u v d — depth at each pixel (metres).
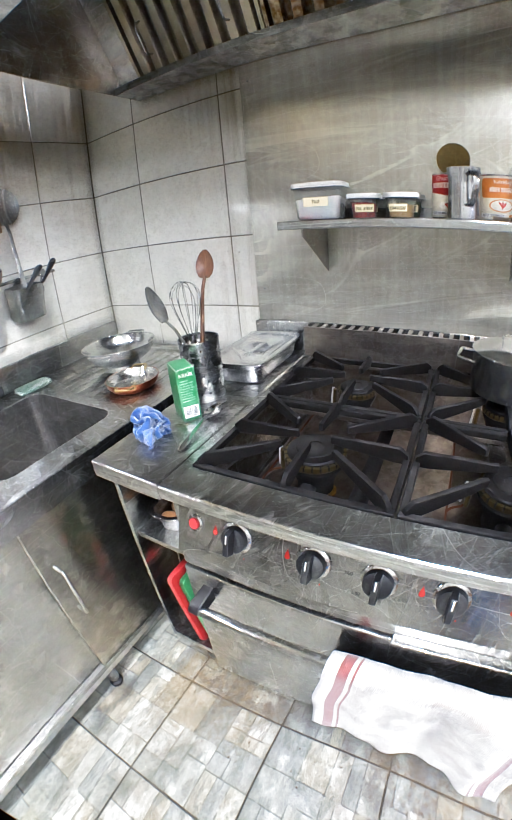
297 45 0.849
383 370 1.014
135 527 0.903
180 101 1.112
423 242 0.988
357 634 0.614
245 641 0.825
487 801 0.695
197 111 1.106
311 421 1.270
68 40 0.862
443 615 0.501
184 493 0.657
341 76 0.867
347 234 1.081
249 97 1.007
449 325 1.053
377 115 0.881
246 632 0.675
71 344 1.485
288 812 0.727
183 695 1.043
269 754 0.861
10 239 1.152
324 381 0.990
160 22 0.859
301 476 0.745
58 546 0.817
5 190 1.108
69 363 1.493
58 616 0.844
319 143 0.991
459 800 0.706
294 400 0.946
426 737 0.590
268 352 1.101
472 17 0.671
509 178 0.724
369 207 0.855
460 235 0.930
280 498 0.626
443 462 0.644
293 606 0.670
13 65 0.758
